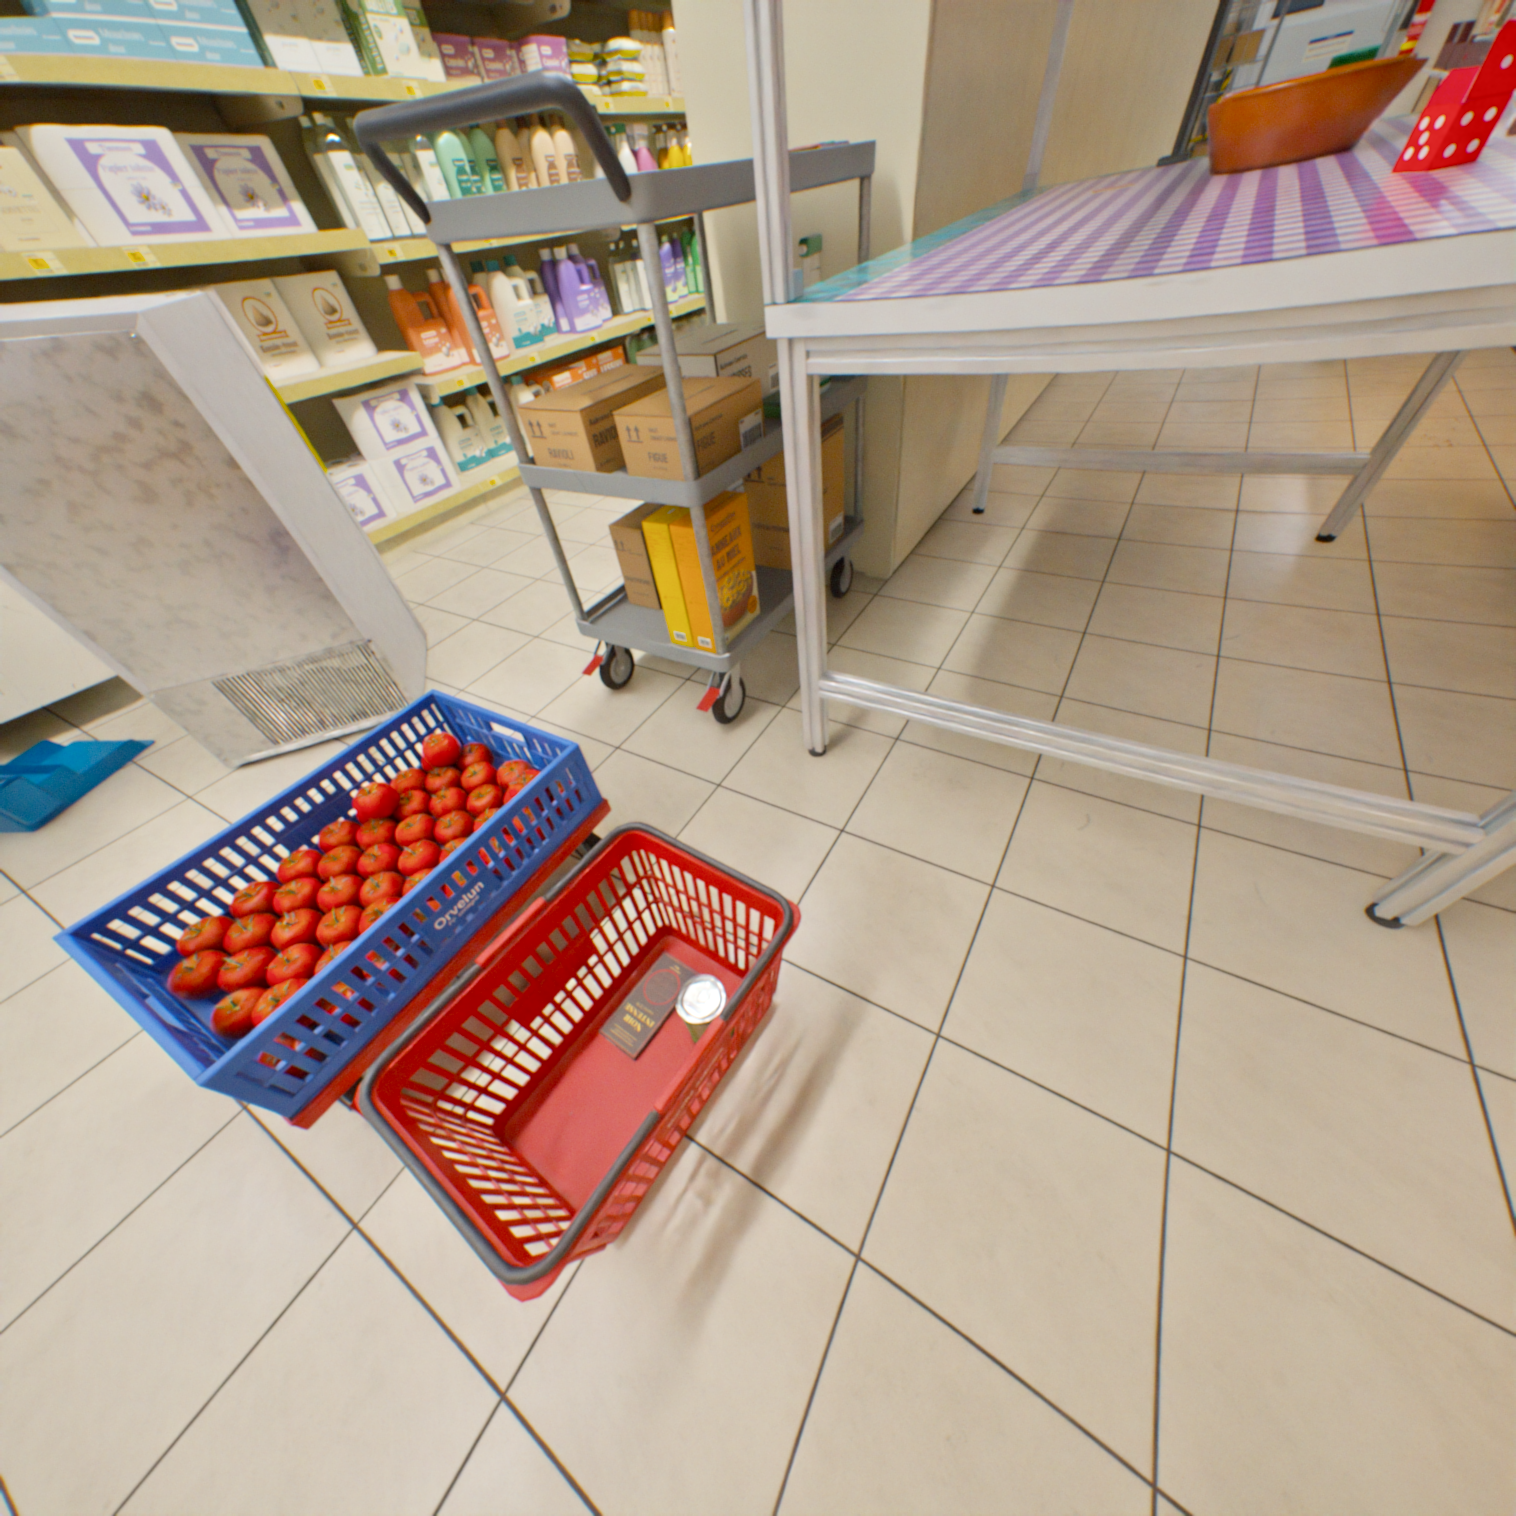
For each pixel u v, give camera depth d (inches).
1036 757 49.45
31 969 45.39
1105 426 103.03
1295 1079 31.37
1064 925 38.61
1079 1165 29.59
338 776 57.61
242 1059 26.32
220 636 51.75
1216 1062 32.19
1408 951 35.45
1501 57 26.39
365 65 80.91
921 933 39.34
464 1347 27.55
